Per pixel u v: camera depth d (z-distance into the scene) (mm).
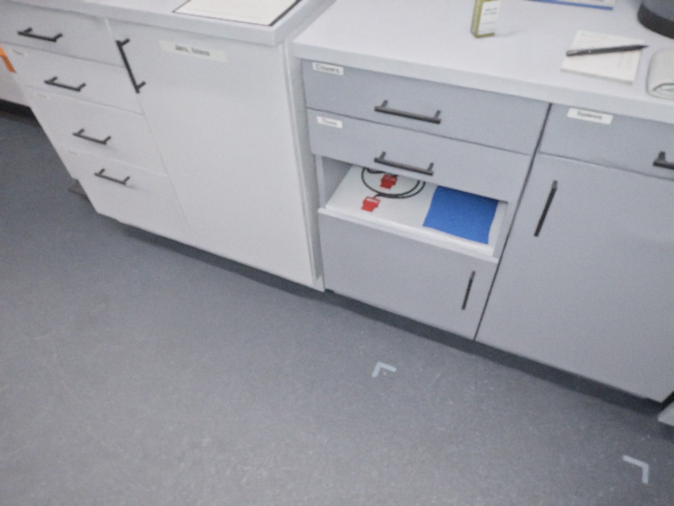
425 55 821
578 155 822
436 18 919
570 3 923
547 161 855
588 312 1072
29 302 1617
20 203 1968
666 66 708
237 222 1405
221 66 1010
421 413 1295
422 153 959
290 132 1059
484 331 1284
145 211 1596
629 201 841
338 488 1179
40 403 1368
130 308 1580
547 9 922
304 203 1236
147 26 1019
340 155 1057
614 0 890
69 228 1853
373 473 1198
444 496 1155
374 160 980
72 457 1261
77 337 1513
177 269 1685
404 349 1429
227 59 989
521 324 1199
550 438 1235
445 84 834
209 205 1405
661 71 703
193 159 1280
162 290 1624
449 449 1228
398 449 1234
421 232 1148
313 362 1414
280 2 949
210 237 1533
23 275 1701
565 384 1331
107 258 1736
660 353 1066
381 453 1230
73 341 1504
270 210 1294
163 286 1636
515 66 781
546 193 902
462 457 1214
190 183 1366
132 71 1099
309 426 1286
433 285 1239
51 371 1436
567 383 1333
